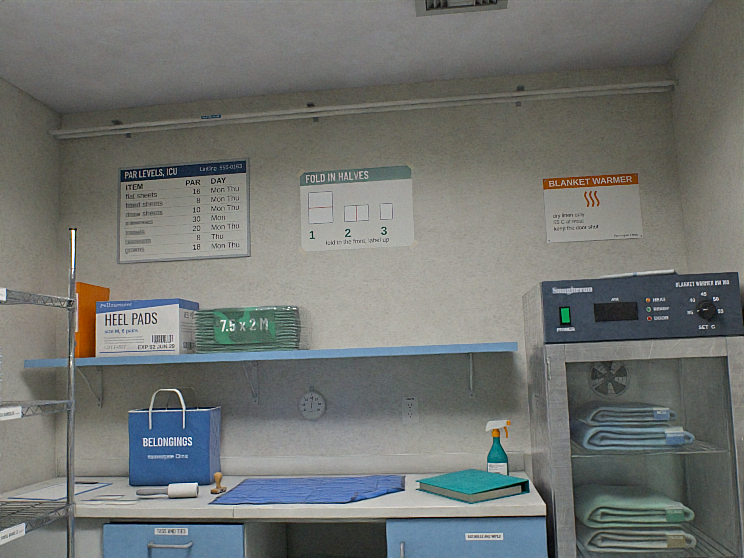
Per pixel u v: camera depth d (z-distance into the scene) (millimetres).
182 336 2674
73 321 2204
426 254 2820
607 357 2113
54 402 2061
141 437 2623
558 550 2066
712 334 2081
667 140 2749
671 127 2753
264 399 2835
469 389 2727
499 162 2825
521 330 2737
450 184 2841
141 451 2615
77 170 3062
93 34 2363
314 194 2908
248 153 2967
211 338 2618
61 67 2614
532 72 2845
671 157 2740
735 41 2123
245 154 2969
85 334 2719
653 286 2119
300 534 2737
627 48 2635
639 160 2754
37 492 2504
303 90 2956
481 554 2079
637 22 2421
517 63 2751
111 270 2986
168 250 2959
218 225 2943
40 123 2934
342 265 2858
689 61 2532
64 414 2937
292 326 2600
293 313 2584
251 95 2988
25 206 2802
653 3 2285
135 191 3010
